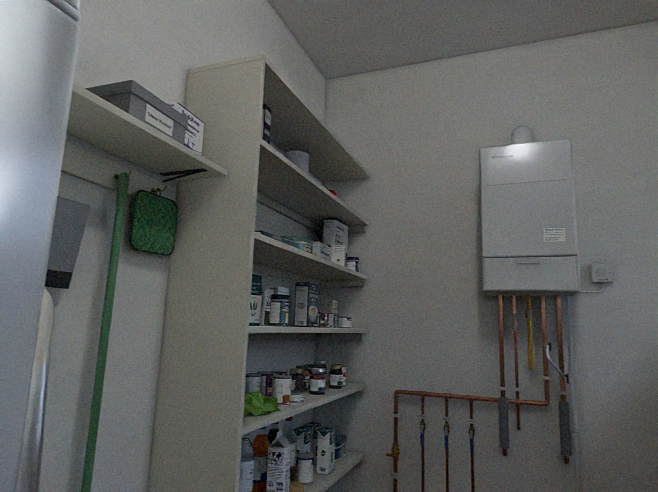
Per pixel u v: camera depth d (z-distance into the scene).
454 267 2.450
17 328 0.434
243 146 1.503
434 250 2.505
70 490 1.169
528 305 2.208
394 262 2.575
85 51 1.255
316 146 2.274
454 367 2.362
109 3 1.338
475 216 2.456
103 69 1.310
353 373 2.551
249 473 1.650
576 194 2.293
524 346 2.260
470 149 2.529
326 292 2.694
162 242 1.446
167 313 1.498
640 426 2.034
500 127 2.490
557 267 1.996
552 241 2.021
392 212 2.631
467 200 2.486
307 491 1.860
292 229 2.425
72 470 1.176
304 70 2.641
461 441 2.289
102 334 1.217
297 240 1.952
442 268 2.472
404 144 2.677
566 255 1.996
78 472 1.192
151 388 1.442
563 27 2.372
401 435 2.400
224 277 1.441
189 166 1.409
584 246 2.240
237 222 1.460
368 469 2.431
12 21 0.439
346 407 2.532
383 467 2.405
